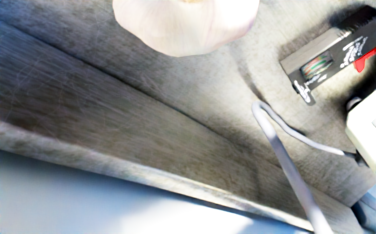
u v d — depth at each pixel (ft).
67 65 0.428
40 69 0.384
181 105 0.608
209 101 0.643
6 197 0.308
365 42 0.732
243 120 0.733
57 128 0.347
